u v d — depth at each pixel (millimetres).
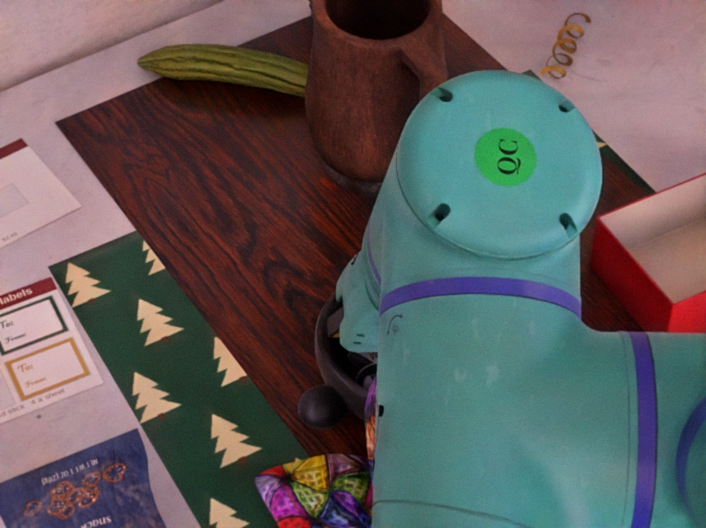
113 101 1420
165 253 1283
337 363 1161
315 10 1223
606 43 1460
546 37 1469
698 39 1461
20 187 1344
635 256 1261
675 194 1244
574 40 1465
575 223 701
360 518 1071
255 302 1243
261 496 1104
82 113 1410
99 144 1380
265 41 1475
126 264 1278
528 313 692
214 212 1315
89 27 1476
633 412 670
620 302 1229
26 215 1320
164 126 1394
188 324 1230
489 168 702
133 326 1230
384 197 752
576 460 670
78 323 1234
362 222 1302
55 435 1157
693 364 682
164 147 1374
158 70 1428
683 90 1410
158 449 1145
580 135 713
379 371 720
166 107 1412
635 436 668
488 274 694
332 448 1140
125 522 1054
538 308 696
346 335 928
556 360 687
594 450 669
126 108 1413
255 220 1307
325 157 1308
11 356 1211
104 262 1280
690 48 1452
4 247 1296
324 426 1097
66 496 1074
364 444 1141
